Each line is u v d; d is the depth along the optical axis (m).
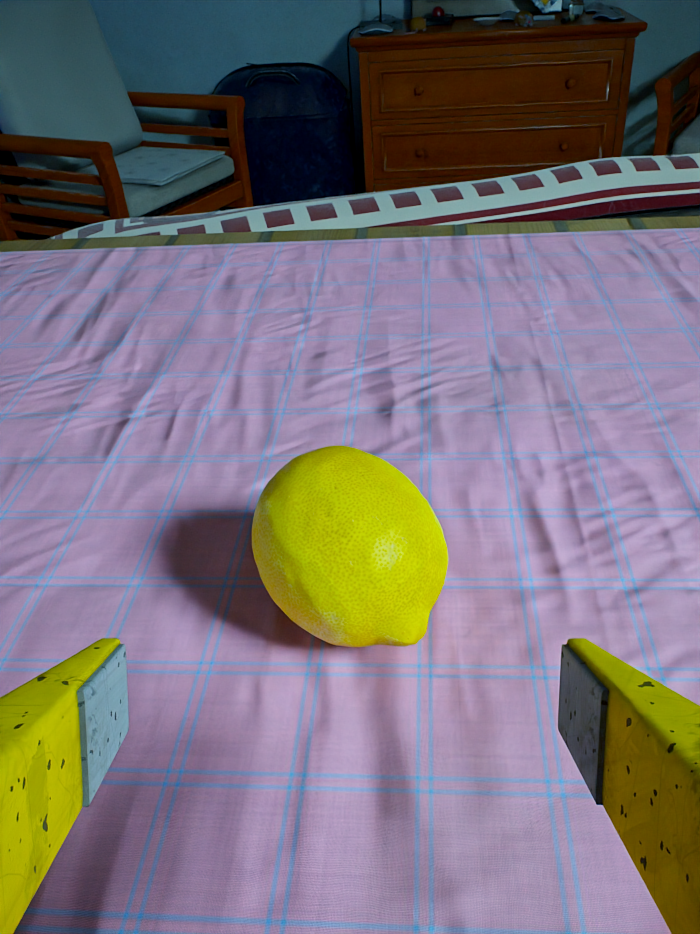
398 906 0.198
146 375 0.440
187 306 0.516
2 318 0.518
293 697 0.253
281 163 2.804
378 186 2.805
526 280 0.518
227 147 2.671
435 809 0.219
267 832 0.217
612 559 0.297
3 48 2.304
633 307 0.475
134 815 0.223
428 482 0.343
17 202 2.538
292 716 0.247
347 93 3.026
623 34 2.477
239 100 2.578
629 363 0.419
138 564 0.311
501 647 0.265
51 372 0.450
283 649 0.270
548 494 0.332
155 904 0.202
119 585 0.301
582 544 0.305
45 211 2.416
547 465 0.348
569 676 0.144
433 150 2.723
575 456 0.353
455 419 0.384
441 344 0.450
